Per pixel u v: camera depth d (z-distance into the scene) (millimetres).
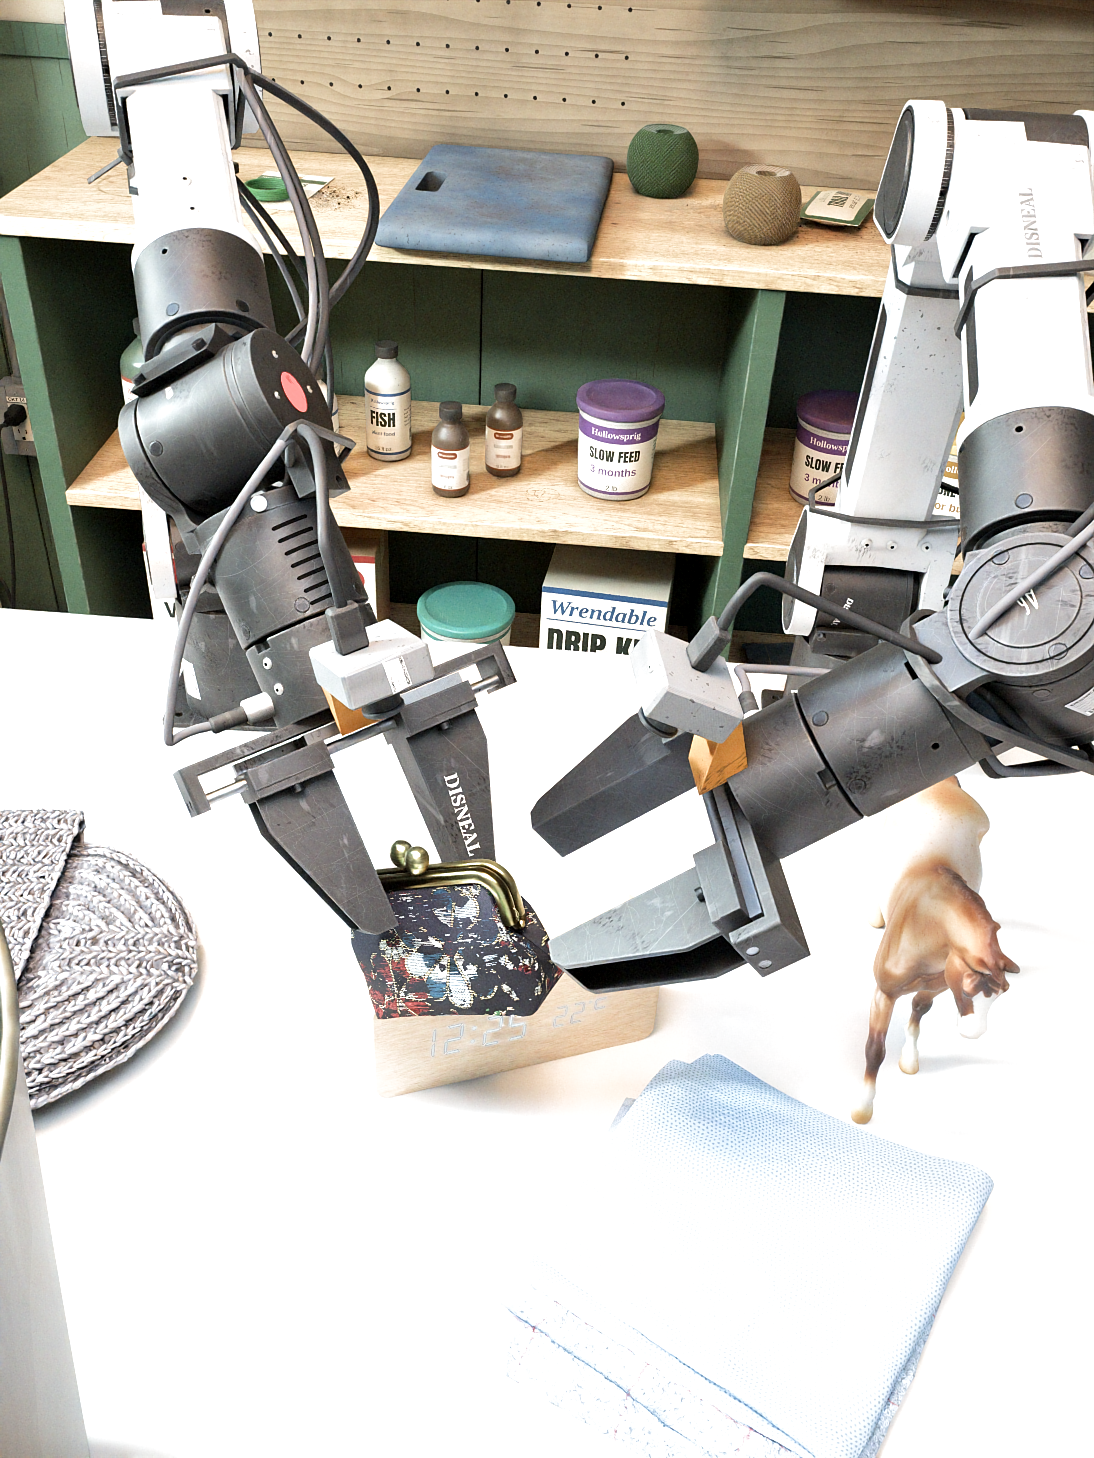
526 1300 559
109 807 831
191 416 533
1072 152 567
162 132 606
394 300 2135
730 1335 553
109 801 835
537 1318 556
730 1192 607
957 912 579
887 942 627
